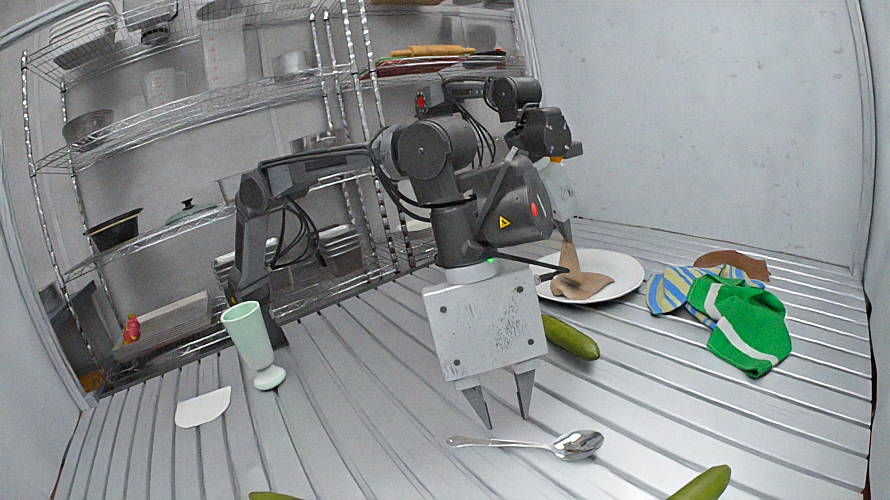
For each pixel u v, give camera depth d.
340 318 0.749
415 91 1.859
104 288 1.094
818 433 0.218
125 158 1.100
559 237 0.984
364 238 1.856
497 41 2.101
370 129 1.762
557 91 1.026
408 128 0.305
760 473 0.222
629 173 0.927
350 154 0.332
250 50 1.331
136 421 0.451
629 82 0.821
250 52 1.334
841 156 0.419
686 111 0.720
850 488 0.138
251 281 0.598
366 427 0.432
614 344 0.501
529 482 0.316
